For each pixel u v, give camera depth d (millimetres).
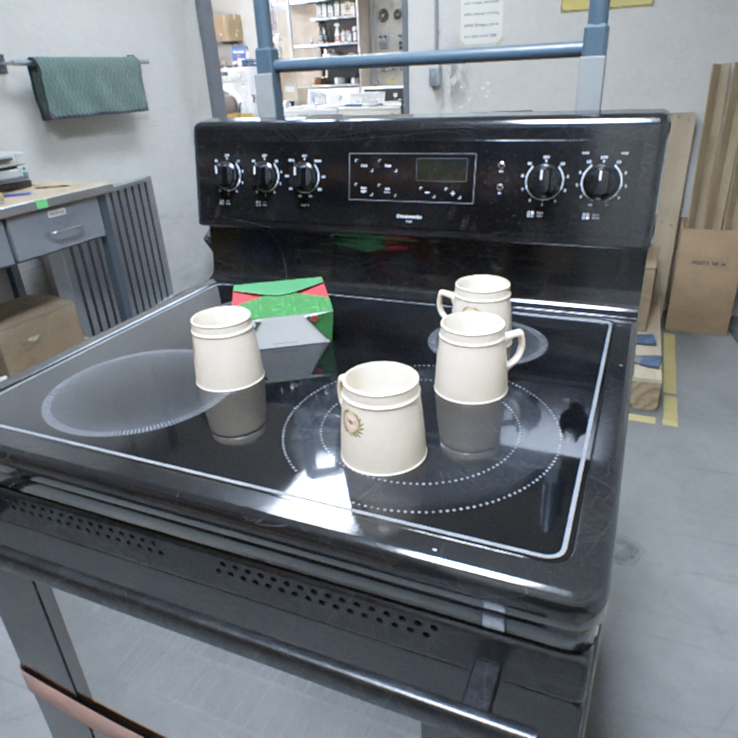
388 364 605
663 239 3100
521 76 3173
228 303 1035
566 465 576
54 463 619
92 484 602
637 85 2992
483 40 3170
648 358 2505
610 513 511
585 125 827
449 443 619
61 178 3119
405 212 954
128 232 3485
